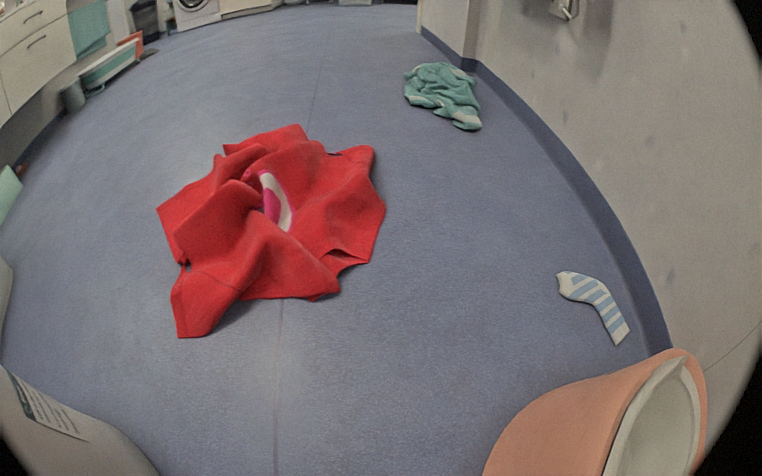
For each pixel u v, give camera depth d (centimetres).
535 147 60.5
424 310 34.3
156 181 52.2
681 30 12.3
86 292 32.0
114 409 20.0
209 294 31.6
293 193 46.7
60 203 48.0
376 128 63.4
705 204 15.5
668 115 21.5
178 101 82.7
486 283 36.5
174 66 121.8
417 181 51.0
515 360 28.4
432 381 27.8
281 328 32.5
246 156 47.1
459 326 32.5
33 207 46.9
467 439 22.3
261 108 72.2
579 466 8.6
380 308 34.7
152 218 44.7
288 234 38.0
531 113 63.4
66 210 46.0
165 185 51.2
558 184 51.2
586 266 37.0
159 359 27.3
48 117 91.7
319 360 29.9
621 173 35.1
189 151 59.5
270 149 53.8
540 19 49.6
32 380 14.9
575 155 48.5
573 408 15.3
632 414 9.3
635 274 30.7
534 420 19.1
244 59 109.7
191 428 21.8
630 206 33.1
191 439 20.7
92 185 52.6
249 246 38.3
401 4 258.8
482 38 83.2
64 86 92.7
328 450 22.2
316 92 78.0
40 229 40.8
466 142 60.3
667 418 8.4
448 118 67.6
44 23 43.0
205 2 221.6
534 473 12.4
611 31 28.9
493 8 70.4
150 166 56.3
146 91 98.3
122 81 126.3
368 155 51.7
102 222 43.6
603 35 31.4
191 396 24.8
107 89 122.2
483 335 31.3
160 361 27.2
